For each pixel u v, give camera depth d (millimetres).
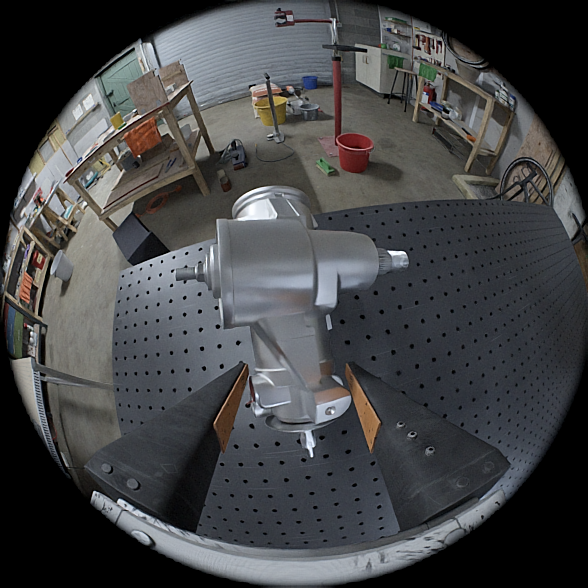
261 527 159
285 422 134
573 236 424
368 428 84
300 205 152
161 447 51
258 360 138
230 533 150
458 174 1277
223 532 150
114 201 1169
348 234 136
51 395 884
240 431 222
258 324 119
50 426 712
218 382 109
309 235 123
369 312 266
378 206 329
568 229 463
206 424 72
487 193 1247
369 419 85
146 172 1221
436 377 224
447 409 205
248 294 104
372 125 1701
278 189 146
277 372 127
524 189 754
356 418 219
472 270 272
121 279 327
